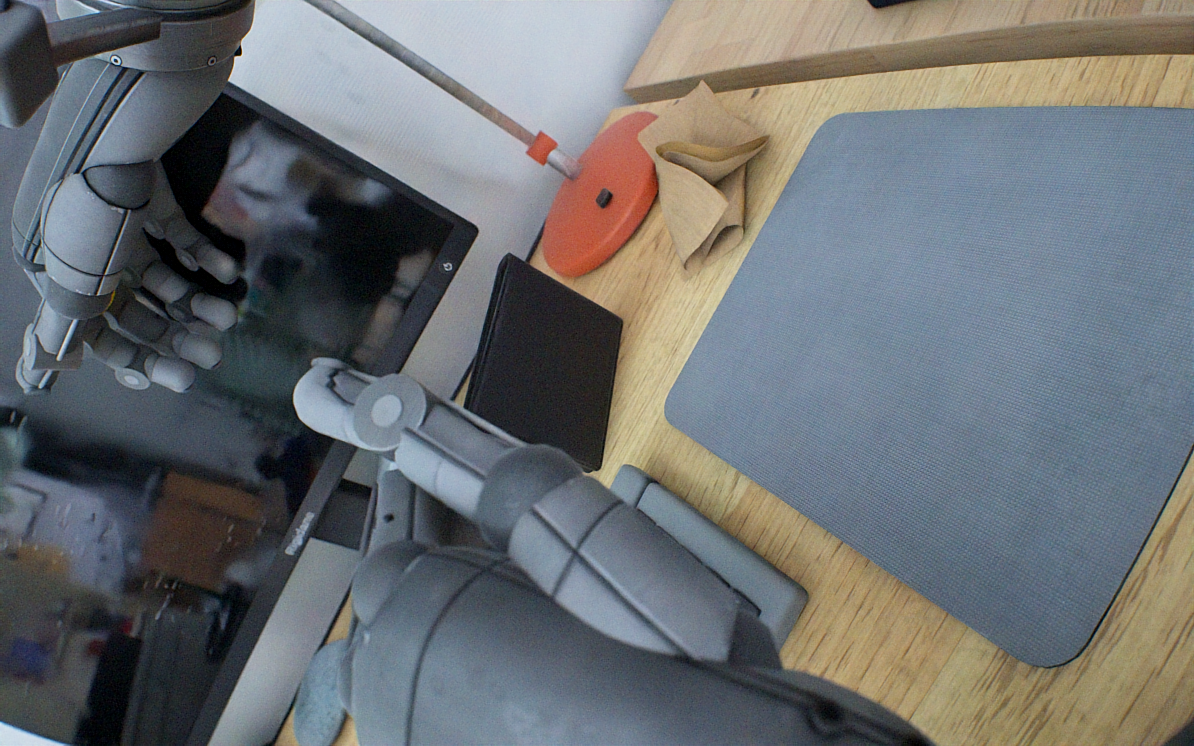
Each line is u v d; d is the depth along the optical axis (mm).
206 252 318
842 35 359
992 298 220
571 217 494
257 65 463
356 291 390
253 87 466
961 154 255
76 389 335
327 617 623
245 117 332
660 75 536
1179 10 200
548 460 138
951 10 297
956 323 227
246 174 342
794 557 245
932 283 242
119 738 411
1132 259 185
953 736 175
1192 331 164
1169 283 174
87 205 203
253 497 403
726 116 367
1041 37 259
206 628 417
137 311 300
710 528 267
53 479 343
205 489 388
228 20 187
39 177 200
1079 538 168
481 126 557
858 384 250
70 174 199
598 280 467
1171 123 189
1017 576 177
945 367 224
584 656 107
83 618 375
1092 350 186
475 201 574
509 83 557
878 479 227
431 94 530
